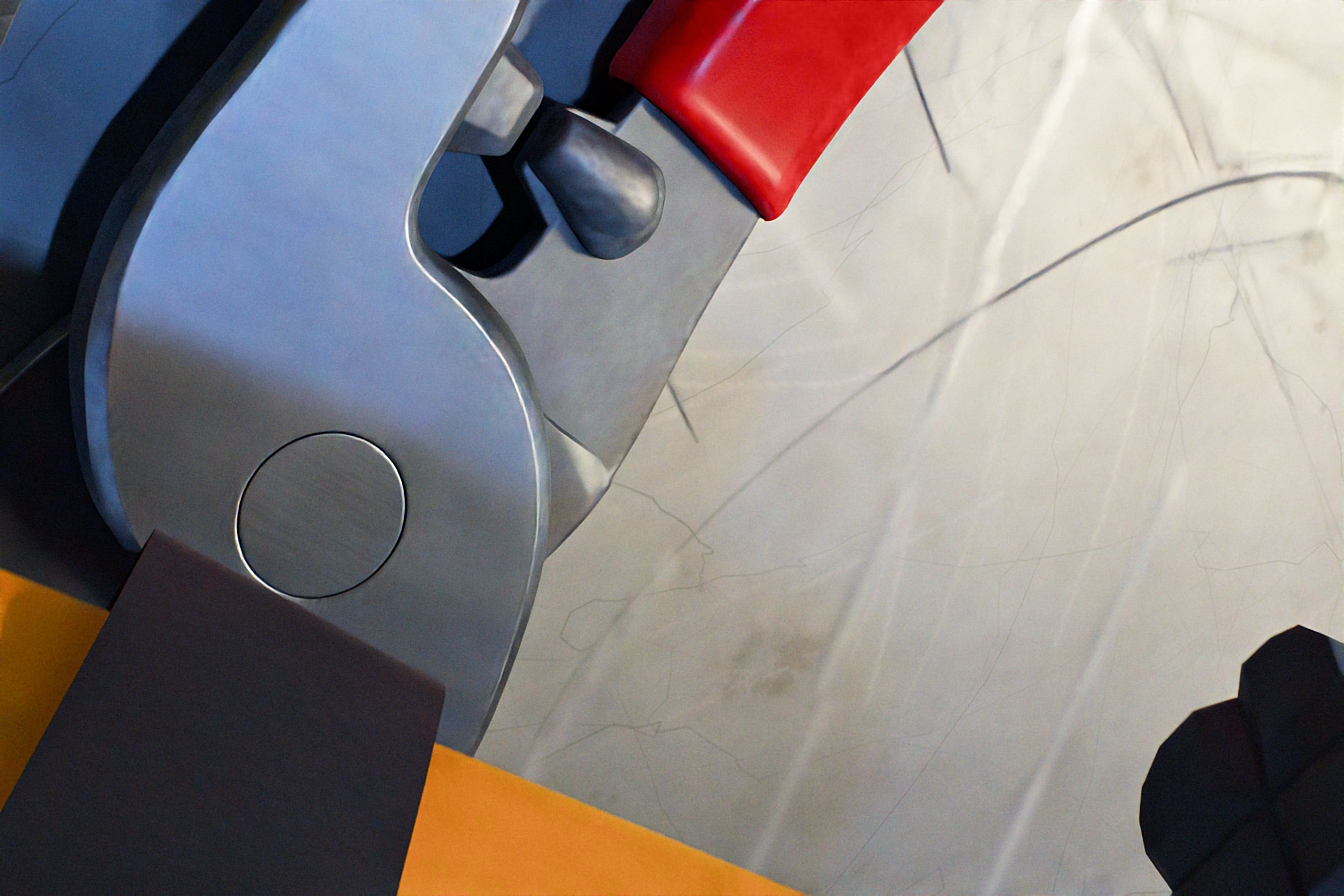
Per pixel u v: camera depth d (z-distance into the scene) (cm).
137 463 16.1
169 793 5.9
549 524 18.7
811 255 20.2
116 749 5.9
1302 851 12.3
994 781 23.7
